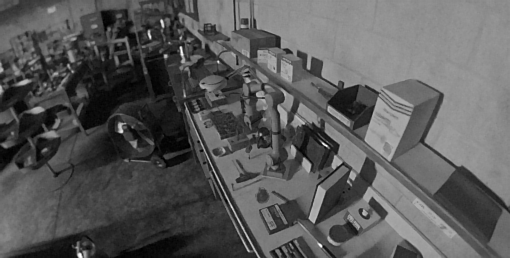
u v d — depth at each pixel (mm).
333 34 982
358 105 893
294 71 1048
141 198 2074
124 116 2241
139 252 1578
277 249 852
